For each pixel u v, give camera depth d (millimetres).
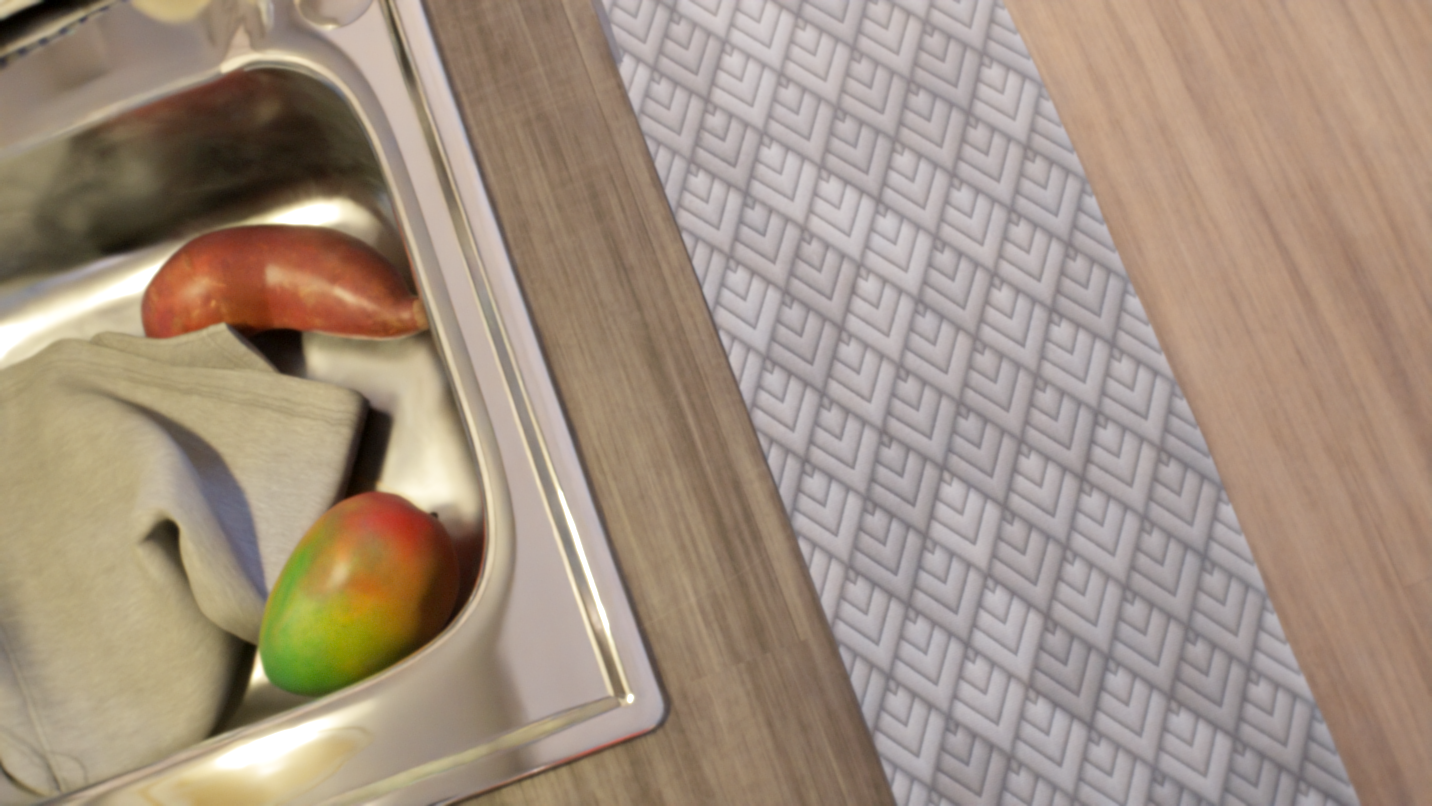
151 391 973
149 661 926
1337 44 1766
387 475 969
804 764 756
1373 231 1715
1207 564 1644
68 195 938
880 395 1717
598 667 778
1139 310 1709
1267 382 1689
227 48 877
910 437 1704
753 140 1793
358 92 857
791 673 766
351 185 997
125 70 881
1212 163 1748
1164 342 1708
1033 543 1668
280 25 870
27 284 999
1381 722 1602
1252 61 1770
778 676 767
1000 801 1613
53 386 972
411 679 784
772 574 778
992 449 1694
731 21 1828
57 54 887
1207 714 1612
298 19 870
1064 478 1680
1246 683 1614
